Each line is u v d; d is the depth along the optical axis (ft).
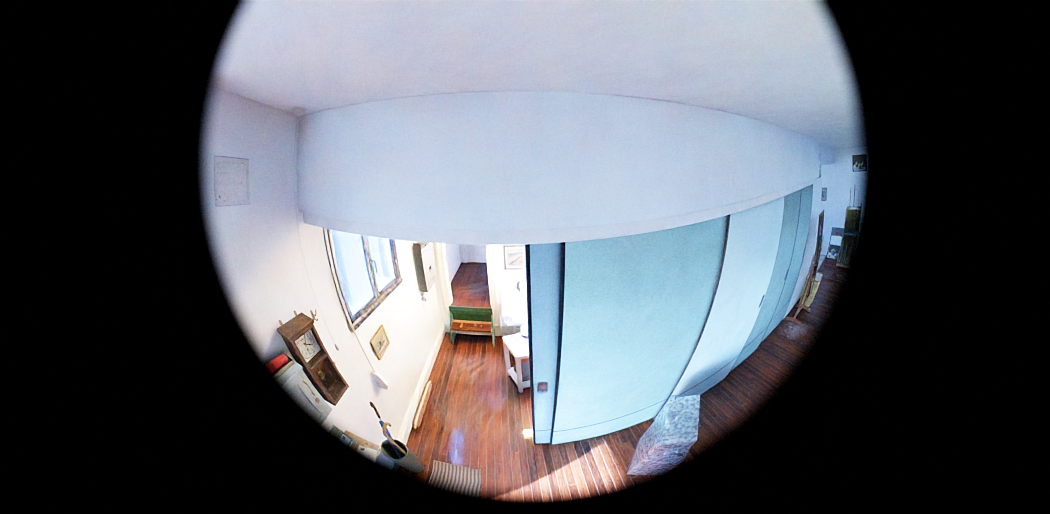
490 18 1.349
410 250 7.605
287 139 2.186
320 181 2.510
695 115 3.062
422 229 2.766
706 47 1.417
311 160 2.500
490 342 9.115
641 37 1.508
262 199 1.514
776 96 1.880
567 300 3.083
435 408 4.056
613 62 2.004
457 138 2.741
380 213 2.605
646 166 2.937
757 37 0.971
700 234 3.331
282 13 0.517
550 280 3.176
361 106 2.630
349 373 2.114
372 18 1.063
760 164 3.231
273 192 1.802
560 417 2.930
